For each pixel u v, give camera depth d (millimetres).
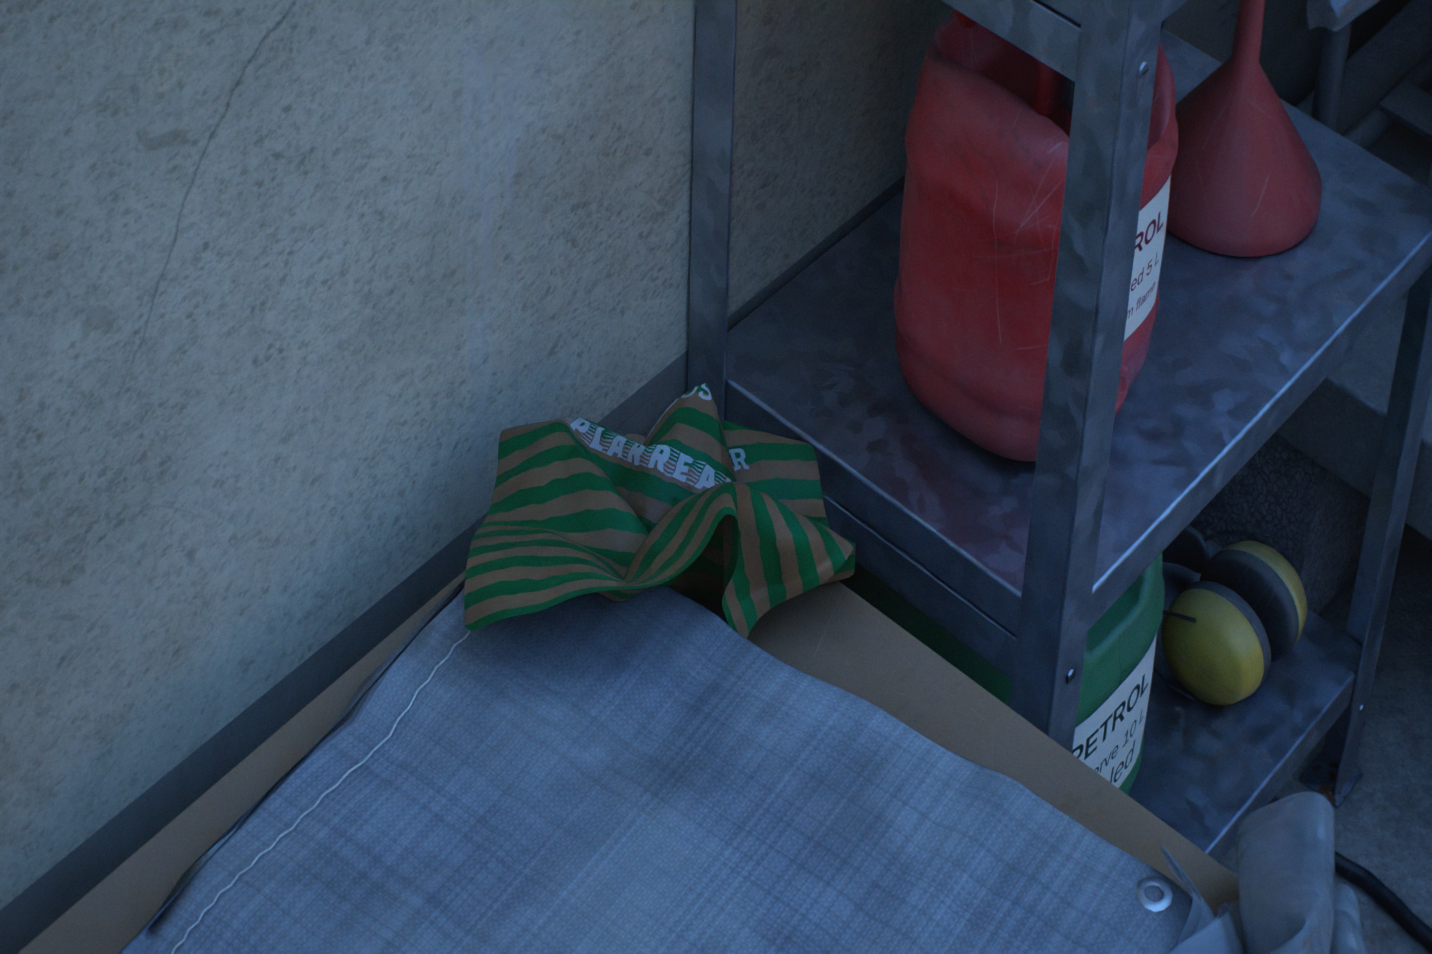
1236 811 2186
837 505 1867
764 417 1888
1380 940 2261
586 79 1714
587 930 1446
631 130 1773
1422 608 2535
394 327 1654
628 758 1537
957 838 1500
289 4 1478
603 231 1790
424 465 1729
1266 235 2009
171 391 1517
